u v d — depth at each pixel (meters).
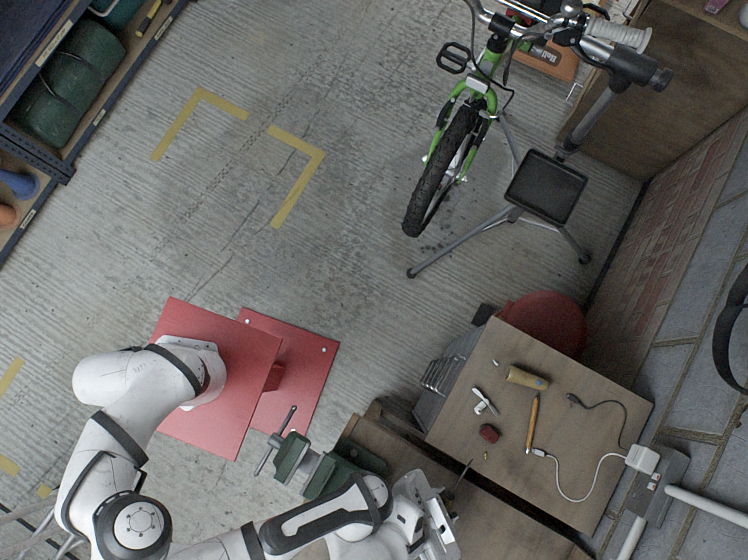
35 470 2.082
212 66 2.410
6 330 2.196
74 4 1.897
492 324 1.222
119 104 2.386
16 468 2.084
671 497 0.941
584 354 1.830
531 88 2.345
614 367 1.520
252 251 2.234
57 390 2.142
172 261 2.235
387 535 0.958
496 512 1.170
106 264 2.240
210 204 2.280
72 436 2.104
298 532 0.827
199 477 2.061
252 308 2.186
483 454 1.166
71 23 1.917
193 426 1.304
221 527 2.023
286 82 2.383
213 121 2.356
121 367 0.954
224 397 1.316
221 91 2.384
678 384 1.135
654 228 1.819
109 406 0.884
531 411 1.175
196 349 1.296
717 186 1.486
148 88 2.398
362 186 2.276
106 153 2.341
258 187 2.289
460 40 2.401
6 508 2.055
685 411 1.055
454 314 2.159
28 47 1.837
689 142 1.858
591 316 1.981
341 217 2.252
